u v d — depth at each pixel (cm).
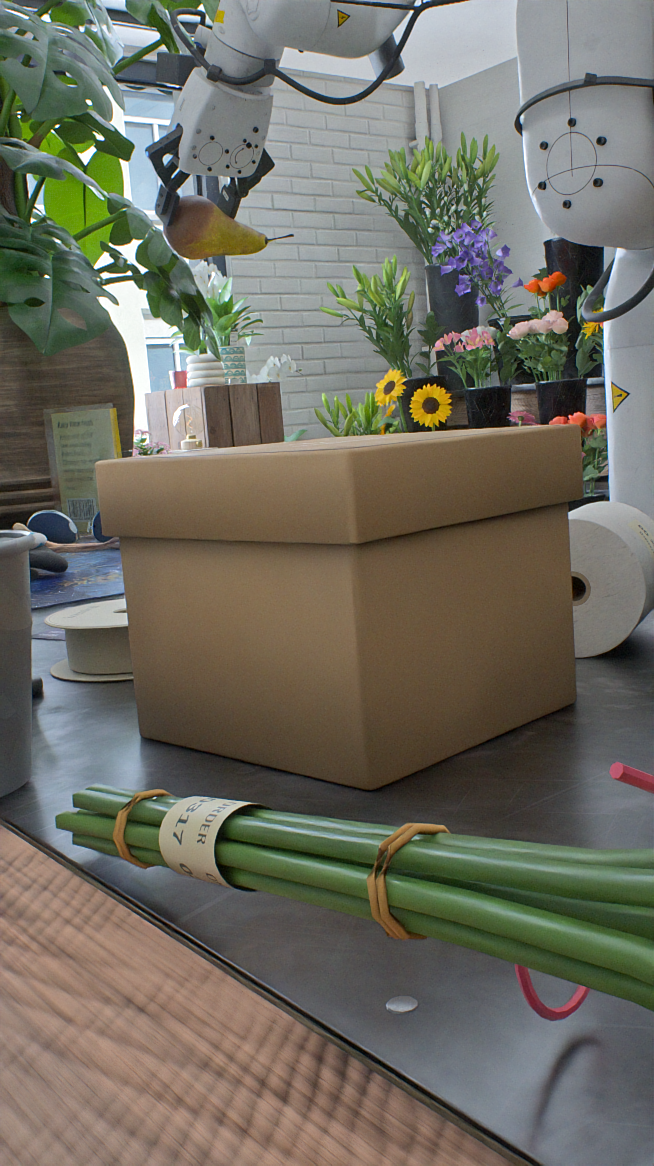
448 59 435.3
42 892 31.3
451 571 39.8
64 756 44.4
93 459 140.0
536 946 16.2
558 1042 22.1
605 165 68.1
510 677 42.7
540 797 35.7
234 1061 22.3
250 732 41.1
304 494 36.6
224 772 40.8
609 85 67.2
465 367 447.1
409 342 476.9
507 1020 23.0
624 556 52.4
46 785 40.9
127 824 29.9
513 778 37.7
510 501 41.4
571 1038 22.2
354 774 37.7
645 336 75.4
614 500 80.2
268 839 23.6
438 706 39.6
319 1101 20.8
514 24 400.7
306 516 36.7
